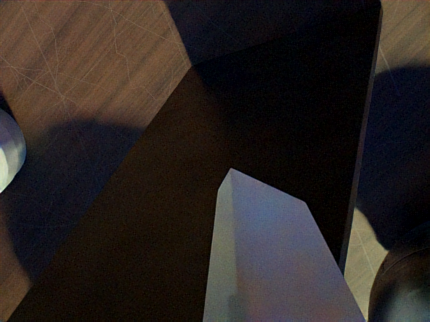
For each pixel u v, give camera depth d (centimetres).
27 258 34.6
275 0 28.3
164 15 29.6
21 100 32.3
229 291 10.2
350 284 30.8
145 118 31.1
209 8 29.1
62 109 32.0
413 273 24.7
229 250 11.3
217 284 11.0
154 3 29.6
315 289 11.0
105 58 30.8
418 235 26.4
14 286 35.3
